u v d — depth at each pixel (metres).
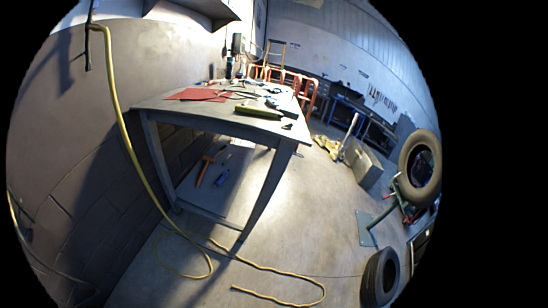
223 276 0.720
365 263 0.566
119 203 0.566
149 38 0.379
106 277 0.425
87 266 0.310
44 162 0.158
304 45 2.302
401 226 0.639
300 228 0.999
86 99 0.274
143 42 0.367
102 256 0.433
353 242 0.792
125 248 0.625
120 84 0.390
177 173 1.073
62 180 0.245
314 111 3.180
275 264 0.780
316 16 1.430
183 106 0.438
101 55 0.235
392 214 0.879
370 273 0.394
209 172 1.173
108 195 0.490
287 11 1.717
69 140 0.256
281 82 1.373
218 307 0.538
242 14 0.976
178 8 0.368
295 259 0.793
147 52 0.422
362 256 0.640
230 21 0.638
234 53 1.274
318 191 1.321
